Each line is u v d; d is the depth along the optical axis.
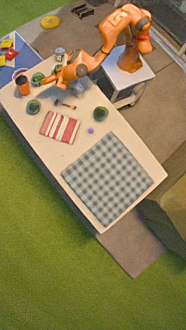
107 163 1.358
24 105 1.352
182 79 2.386
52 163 1.324
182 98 2.342
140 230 2.071
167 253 2.142
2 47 1.955
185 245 1.352
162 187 1.418
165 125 2.258
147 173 1.382
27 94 1.348
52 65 1.415
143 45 1.150
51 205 2.075
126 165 1.369
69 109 1.383
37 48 2.213
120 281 2.042
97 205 1.289
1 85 1.949
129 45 1.273
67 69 0.981
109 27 0.854
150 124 2.236
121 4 0.853
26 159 2.105
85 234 2.074
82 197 1.292
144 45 1.149
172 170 1.593
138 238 2.058
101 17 2.390
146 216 1.829
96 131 1.384
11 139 2.113
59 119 1.356
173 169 1.597
